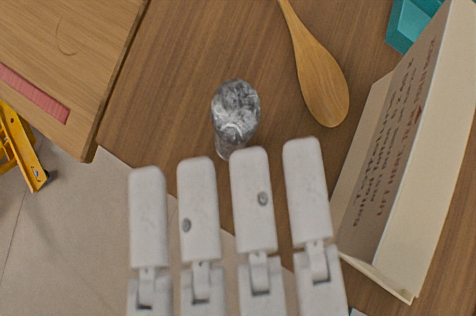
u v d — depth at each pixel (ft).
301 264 0.347
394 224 0.504
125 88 1.045
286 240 1.038
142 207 0.378
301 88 1.027
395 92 0.795
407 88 0.684
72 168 3.915
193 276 0.357
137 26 1.247
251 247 0.354
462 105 0.511
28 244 3.827
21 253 3.814
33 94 1.188
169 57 1.057
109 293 3.845
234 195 0.376
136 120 1.041
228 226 1.034
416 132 0.520
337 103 1.050
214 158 1.044
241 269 0.354
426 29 0.674
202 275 0.357
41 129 1.189
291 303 3.933
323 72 1.053
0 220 3.824
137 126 1.040
